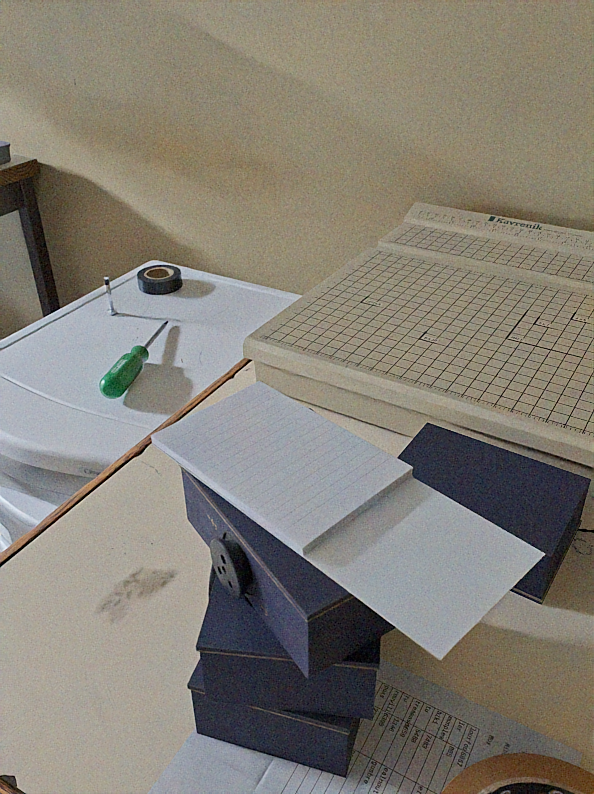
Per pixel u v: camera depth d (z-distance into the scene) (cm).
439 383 56.3
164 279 100.4
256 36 92.4
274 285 110.5
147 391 80.3
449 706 39.1
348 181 95.7
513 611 44.5
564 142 80.3
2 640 43.1
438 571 30.3
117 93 107.7
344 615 30.1
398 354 60.1
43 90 114.7
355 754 36.9
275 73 93.5
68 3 104.3
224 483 34.1
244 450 36.2
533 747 37.2
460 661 41.5
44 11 107.2
